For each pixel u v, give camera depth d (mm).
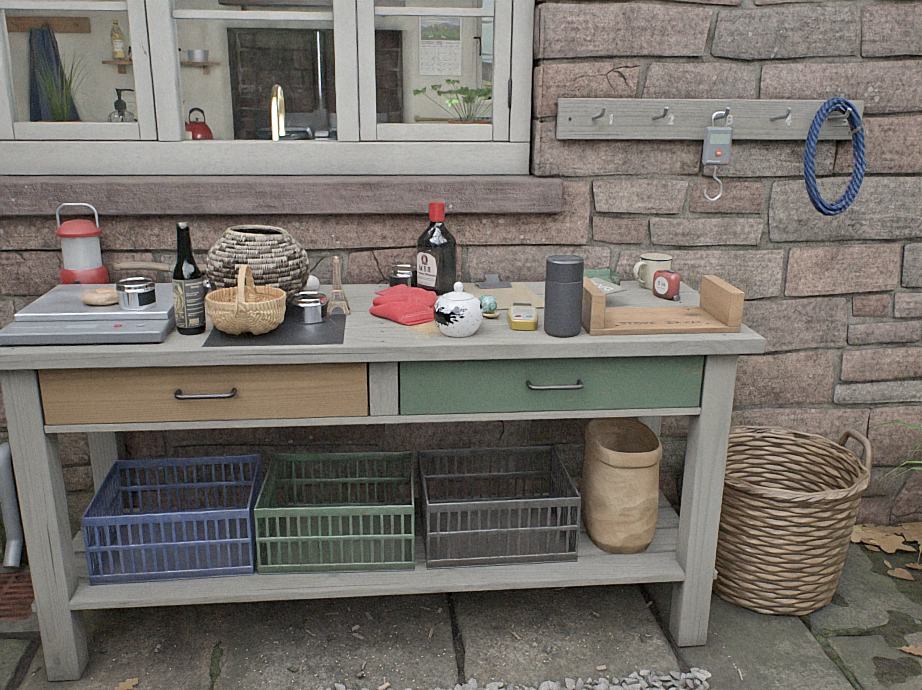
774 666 1995
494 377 1809
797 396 2477
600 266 2299
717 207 2286
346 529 2170
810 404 2497
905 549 2484
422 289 2016
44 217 2120
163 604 1891
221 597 1900
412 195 2161
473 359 1758
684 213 2289
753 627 2136
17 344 1697
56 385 1723
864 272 2375
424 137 2232
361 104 2192
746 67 2179
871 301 2408
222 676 1947
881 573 2374
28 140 2165
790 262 2350
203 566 2001
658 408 1871
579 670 1978
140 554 2048
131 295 1788
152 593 1904
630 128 2172
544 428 2432
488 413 1834
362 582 1953
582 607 2211
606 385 1839
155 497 2378
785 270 2365
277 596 1913
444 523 2203
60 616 1873
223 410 1772
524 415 1843
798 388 2468
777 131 2211
